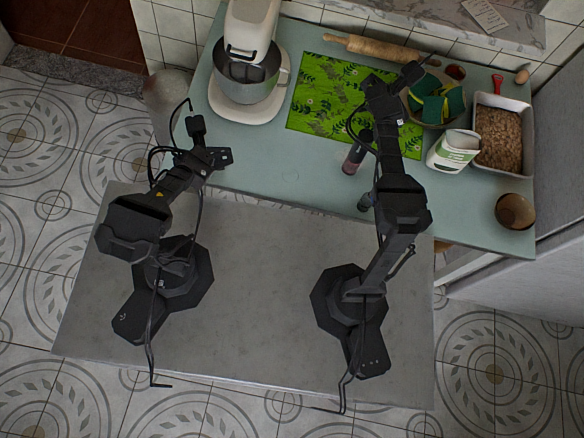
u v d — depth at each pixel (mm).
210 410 1723
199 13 1638
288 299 1138
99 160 2077
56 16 2370
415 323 1154
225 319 1099
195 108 1356
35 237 1902
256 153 1320
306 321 1121
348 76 1476
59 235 1917
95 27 2373
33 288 1820
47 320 1779
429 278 1207
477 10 1344
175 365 1045
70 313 1062
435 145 1318
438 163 1333
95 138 2118
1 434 1614
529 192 1383
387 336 1132
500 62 1566
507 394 1884
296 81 1442
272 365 1071
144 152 2121
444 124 1388
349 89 1456
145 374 1745
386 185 816
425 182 1352
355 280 989
